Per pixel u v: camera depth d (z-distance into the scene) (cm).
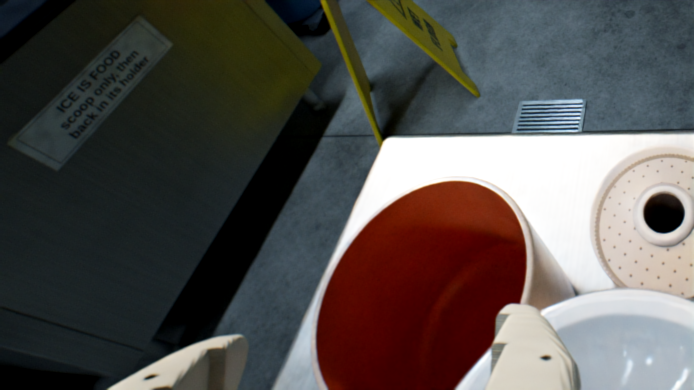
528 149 30.3
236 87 124.1
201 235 113.5
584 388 15.5
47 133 88.8
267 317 116.5
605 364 15.1
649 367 15.3
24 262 84.8
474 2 182.8
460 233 23.8
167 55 109.0
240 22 126.3
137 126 102.6
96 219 94.9
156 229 104.7
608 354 14.7
